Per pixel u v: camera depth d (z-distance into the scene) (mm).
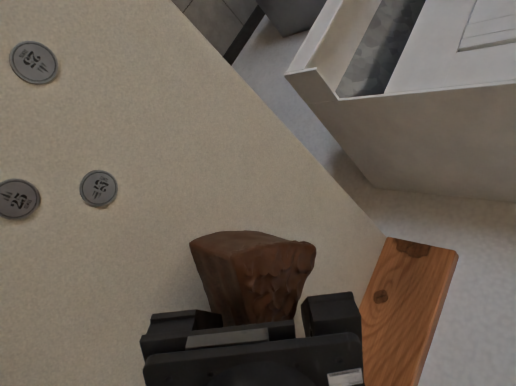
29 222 216
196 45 280
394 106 380
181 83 275
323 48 461
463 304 405
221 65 297
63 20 219
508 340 363
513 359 352
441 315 413
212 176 300
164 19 262
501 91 301
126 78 247
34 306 222
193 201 290
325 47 463
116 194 248
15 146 209
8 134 206
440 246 457
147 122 260
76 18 224
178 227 283
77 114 229
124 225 255
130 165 254
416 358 388
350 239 437
